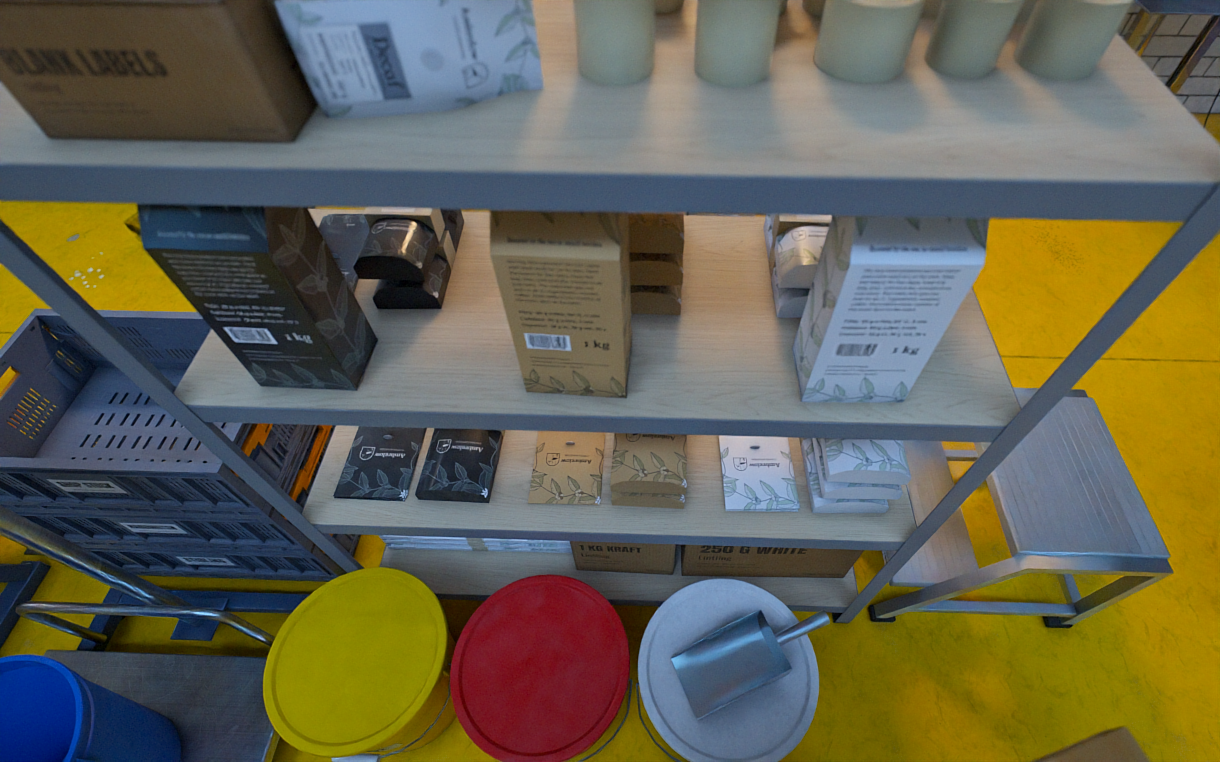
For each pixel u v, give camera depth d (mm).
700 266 1012
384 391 864
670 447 1149
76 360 1474
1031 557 1259
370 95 565
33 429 1375
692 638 1210
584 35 590
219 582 1633
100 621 1512
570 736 1111
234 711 1352
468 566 1533
